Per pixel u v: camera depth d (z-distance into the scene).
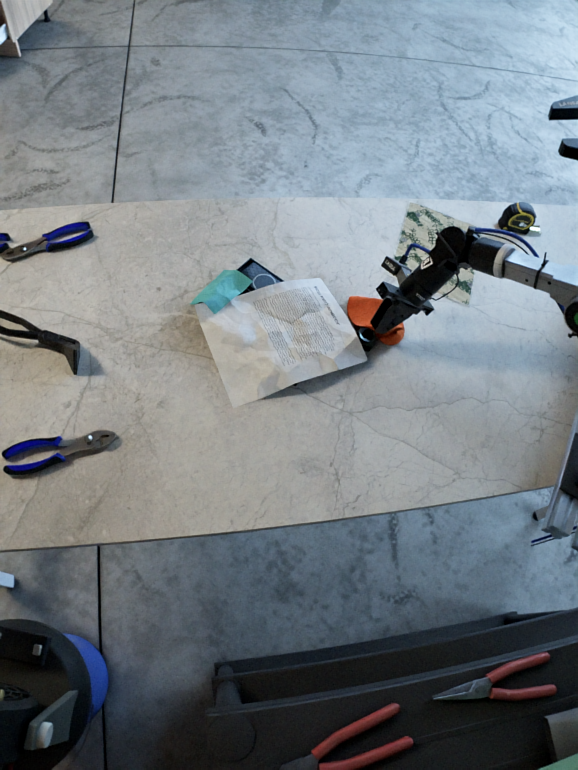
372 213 1.180
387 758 0.522
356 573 1.498
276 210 1.144
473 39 3.178
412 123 2.575
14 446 0.809
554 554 1.593
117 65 2.527
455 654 0.964
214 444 0.873
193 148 2.266
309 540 1.528
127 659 1.308
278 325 0.975
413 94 2.716
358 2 3.210
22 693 0.783
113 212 1.086
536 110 2.844
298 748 0.518
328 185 2.253
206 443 0.872
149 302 0.989
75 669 0.947
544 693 0.560
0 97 2.312
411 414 0.947
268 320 0.979
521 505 1.661
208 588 1.427
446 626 1.370
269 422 0.905
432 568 1.530
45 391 0.876
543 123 2.785
